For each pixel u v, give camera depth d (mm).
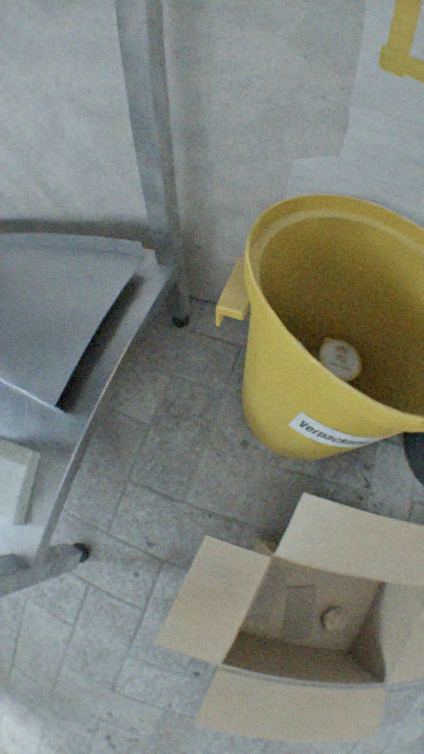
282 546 304
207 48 191
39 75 220
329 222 332
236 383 590
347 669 239
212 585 283
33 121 310
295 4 111
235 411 561
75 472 330
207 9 136
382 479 490
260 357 303
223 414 558
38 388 332
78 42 175
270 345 258
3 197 512
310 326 552
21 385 333
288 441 395
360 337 499
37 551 255
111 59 210
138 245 430
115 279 425
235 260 539
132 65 171
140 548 430
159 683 286
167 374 597
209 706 168
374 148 254
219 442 531
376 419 184
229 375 599
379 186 300
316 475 500
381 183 295
